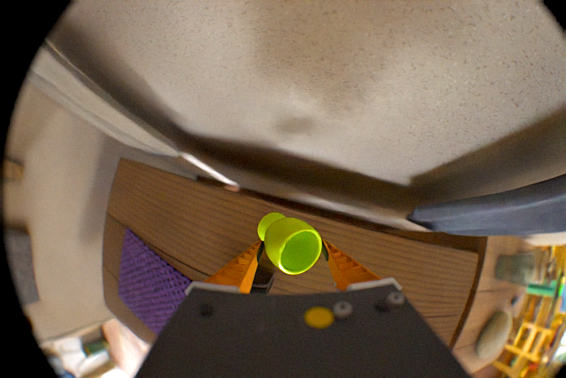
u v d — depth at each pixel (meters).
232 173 0.684
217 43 0.101
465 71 0.067
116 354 0.683
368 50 0.090
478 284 0.265
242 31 0.089
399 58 0.086
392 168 0.264
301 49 0.104
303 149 0.295
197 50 0.107
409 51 0.077
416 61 0.082
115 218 0.258
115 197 0.265
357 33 0.079
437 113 0.119
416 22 0.054
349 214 0.983
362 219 1.059
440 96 0.101
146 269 0.244
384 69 0.101
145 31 0.066
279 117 0.212
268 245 0.152
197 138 0.354
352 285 0.087
